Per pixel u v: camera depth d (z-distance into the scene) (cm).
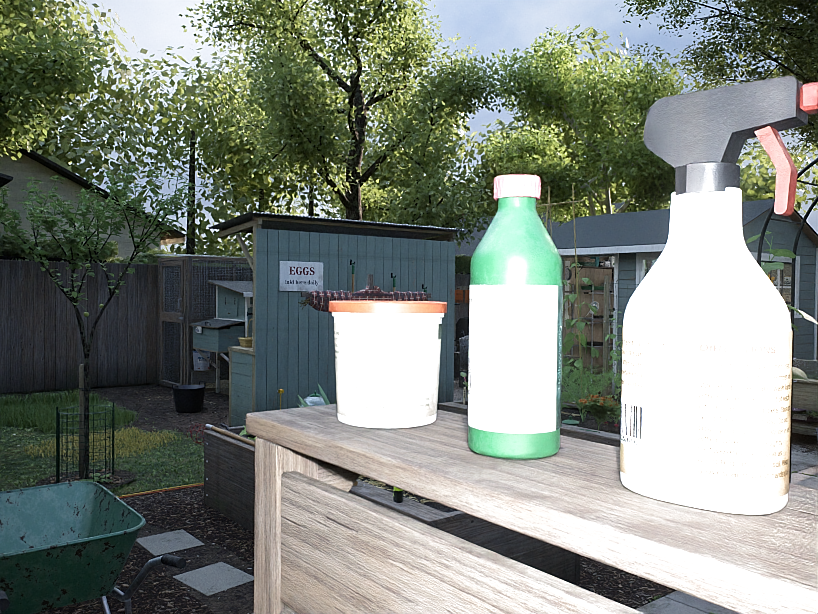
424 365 63.0
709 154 40.6
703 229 40.8
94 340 1040.4
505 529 329.7
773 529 36.7
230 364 751.1
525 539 338.2
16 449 647.7
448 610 46.9
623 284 972.1
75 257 482.4
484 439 51.7
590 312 1133.5
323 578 59.1
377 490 346.3
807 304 1015.9
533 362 50.6
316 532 60.0
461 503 45.3
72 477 541.6
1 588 240.2
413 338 62.1
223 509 465.1
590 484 44.9
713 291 39.4
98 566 257.8
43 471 571.3
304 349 738.6
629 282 964.7
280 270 717.7
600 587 357.9
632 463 42.5
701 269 40.2
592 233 1059.7
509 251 50.7
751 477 38.3
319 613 59.6
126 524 282.5
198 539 420.0
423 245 833.2
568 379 565.9
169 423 780.8
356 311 61.6
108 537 255.0
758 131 39.4
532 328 50.5
